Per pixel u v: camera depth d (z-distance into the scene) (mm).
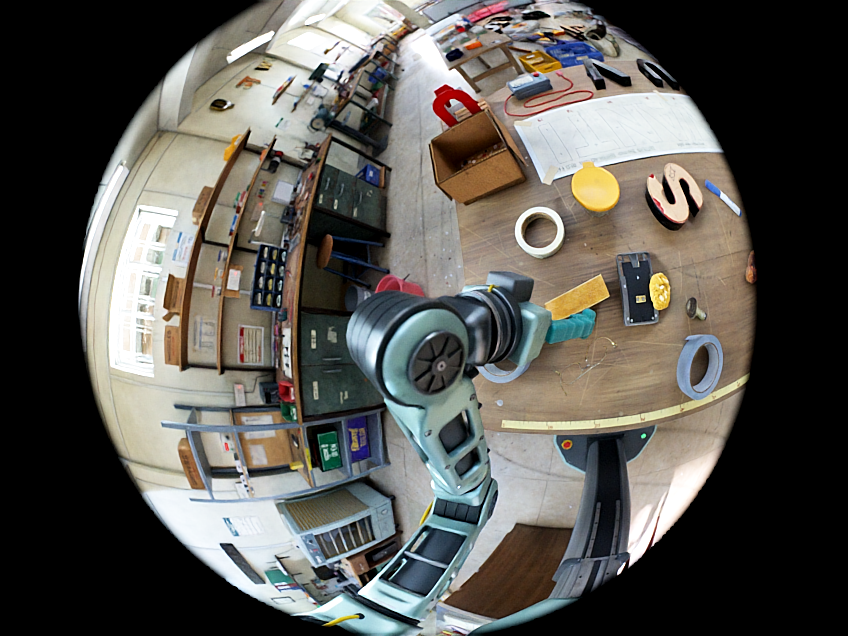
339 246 2237
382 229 2069
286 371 1251
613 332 281
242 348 1387
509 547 604
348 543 1097
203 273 1184
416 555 133
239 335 1386
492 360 164
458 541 155
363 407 1527
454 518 199
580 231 339
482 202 501
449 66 1103
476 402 155
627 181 254
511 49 1160
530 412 365
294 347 1197
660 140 155
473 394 148
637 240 253
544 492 809
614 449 436
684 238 168
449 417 139
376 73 2624
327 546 980
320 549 829
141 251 1263
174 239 943
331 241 1615
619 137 241
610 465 363
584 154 314
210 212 1144
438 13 1427
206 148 1057
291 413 1179
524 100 413
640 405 213
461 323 129
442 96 432
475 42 851
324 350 1396
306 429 1644
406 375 108
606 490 265
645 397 209
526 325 160
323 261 1659
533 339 159
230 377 1250
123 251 466
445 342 116
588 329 196
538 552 473
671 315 195
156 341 757
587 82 256
